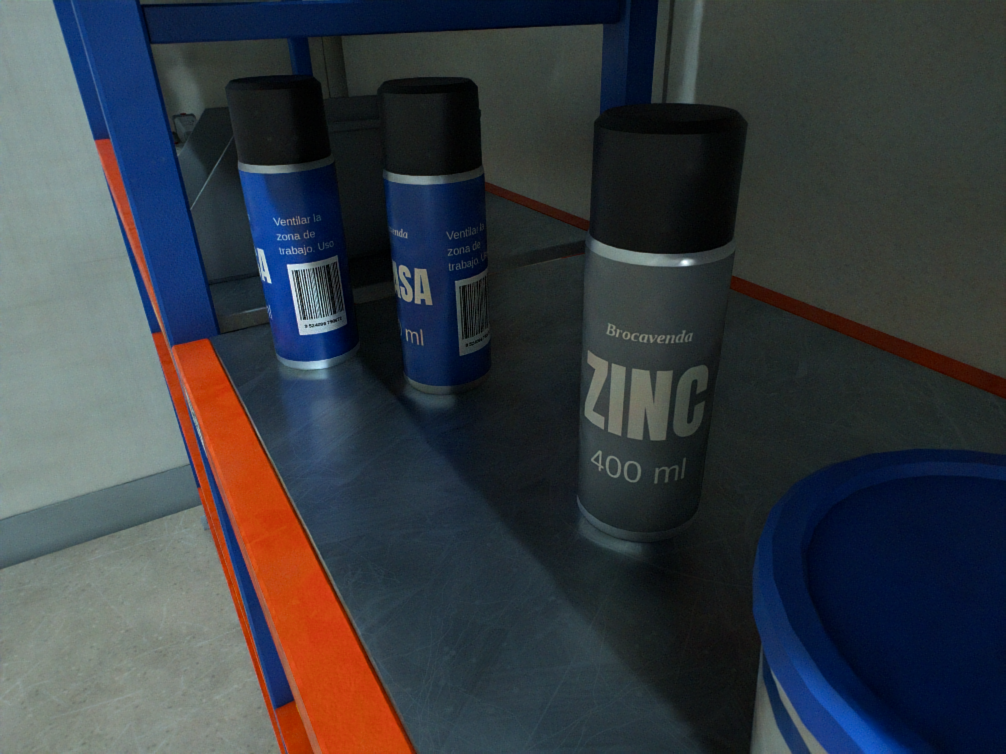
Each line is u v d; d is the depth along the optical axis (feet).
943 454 0.693
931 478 0.678
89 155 5.257
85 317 5.694
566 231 2.690
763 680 0.604
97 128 4.888
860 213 2.216
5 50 4.767
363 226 2.422
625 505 1.105
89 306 5.676
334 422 1.491
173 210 1.727
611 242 0.932
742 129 0.866
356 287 2.207
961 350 2.054
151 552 6.304
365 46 5.408
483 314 1.545
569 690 0.898
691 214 0.878
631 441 1.045
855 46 2.090
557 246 2.543
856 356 1.706
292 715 2.554
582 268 2.314
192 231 1.770
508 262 2.461
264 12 1.687
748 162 2.542
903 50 1.974
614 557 1.110
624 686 0.901
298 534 1.176
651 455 1.049
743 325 1.882
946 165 1.955
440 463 1.349
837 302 2.374
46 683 5.094
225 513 2.146
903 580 0.561
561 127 3.476
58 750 4.628
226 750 4.600
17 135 4.988
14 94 4.886
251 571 1.206
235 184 2.168
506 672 0.924
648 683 0.904
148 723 4.788
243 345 1.844
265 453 1.400
